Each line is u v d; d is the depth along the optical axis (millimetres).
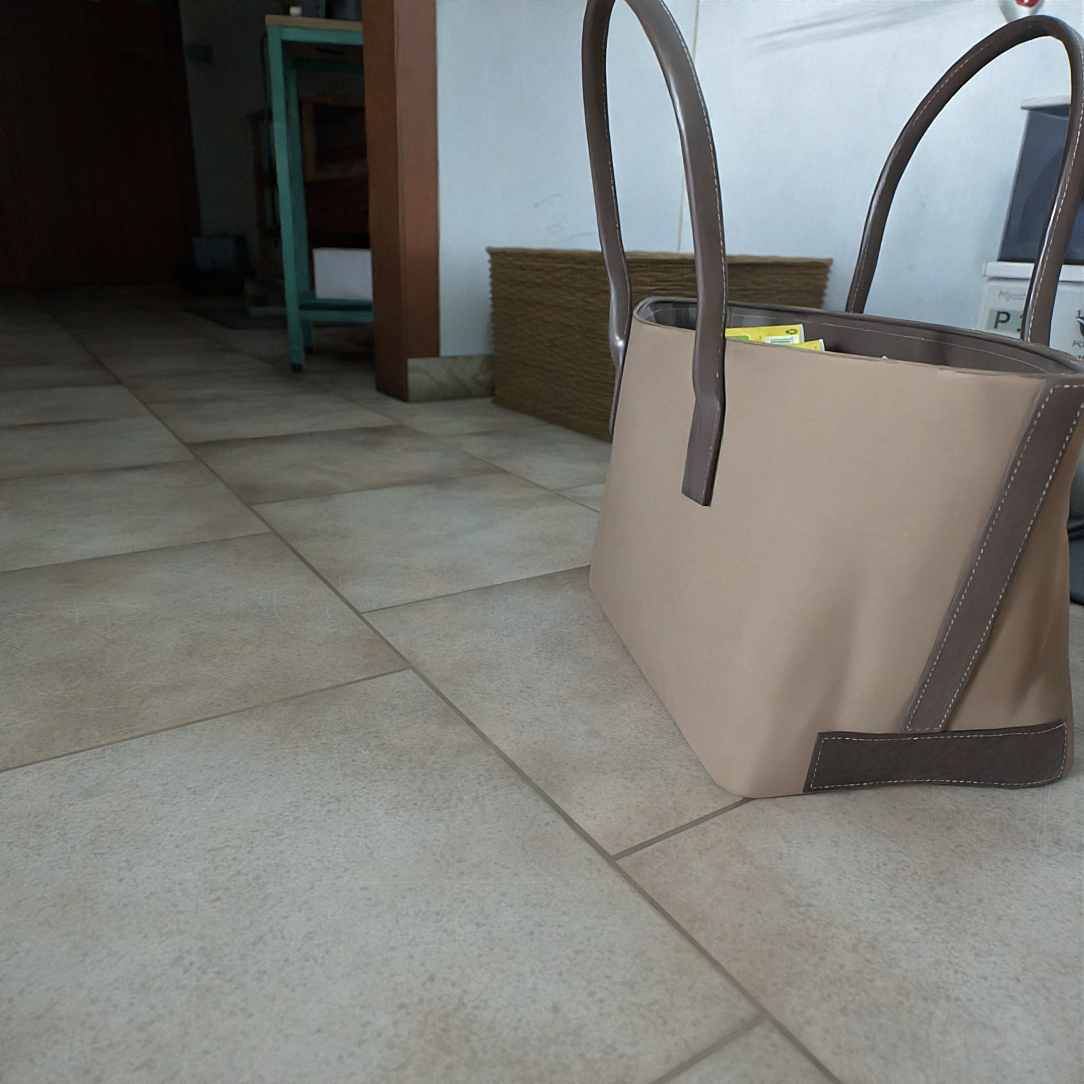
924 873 408
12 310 2961
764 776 448
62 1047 307
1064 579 428
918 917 381
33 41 3795
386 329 1537
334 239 3484
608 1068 306
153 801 441
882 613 404
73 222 4077
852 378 376
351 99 3607
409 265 1451
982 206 1227
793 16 1442
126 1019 319
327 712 529
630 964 351
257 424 1320
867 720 436
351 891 385
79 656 588
